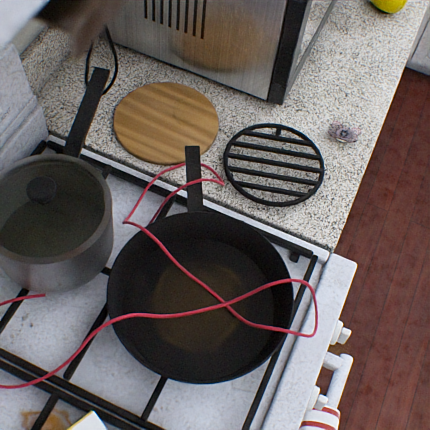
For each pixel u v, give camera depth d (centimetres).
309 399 85.9
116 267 85.5
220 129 110.5
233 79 112.5
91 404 84.0
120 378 86.2
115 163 104.4
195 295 88.8
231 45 106.3
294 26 97.6
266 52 104.3
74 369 82.6
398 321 193.8
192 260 91.8
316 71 120.5
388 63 123.4
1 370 85.4
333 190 105.3
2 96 92.1
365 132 113.0
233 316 87.5
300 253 96.8
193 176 94.7
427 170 227.7
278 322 85.9
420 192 221.9
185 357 83.7
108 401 81.4
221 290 89.6
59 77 114.2
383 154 230.0
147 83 115.1
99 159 104.6
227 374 82.9
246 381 87.5
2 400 83.2
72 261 81.1
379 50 125.3
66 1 23.0
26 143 100.8
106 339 89.1
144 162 105.2
